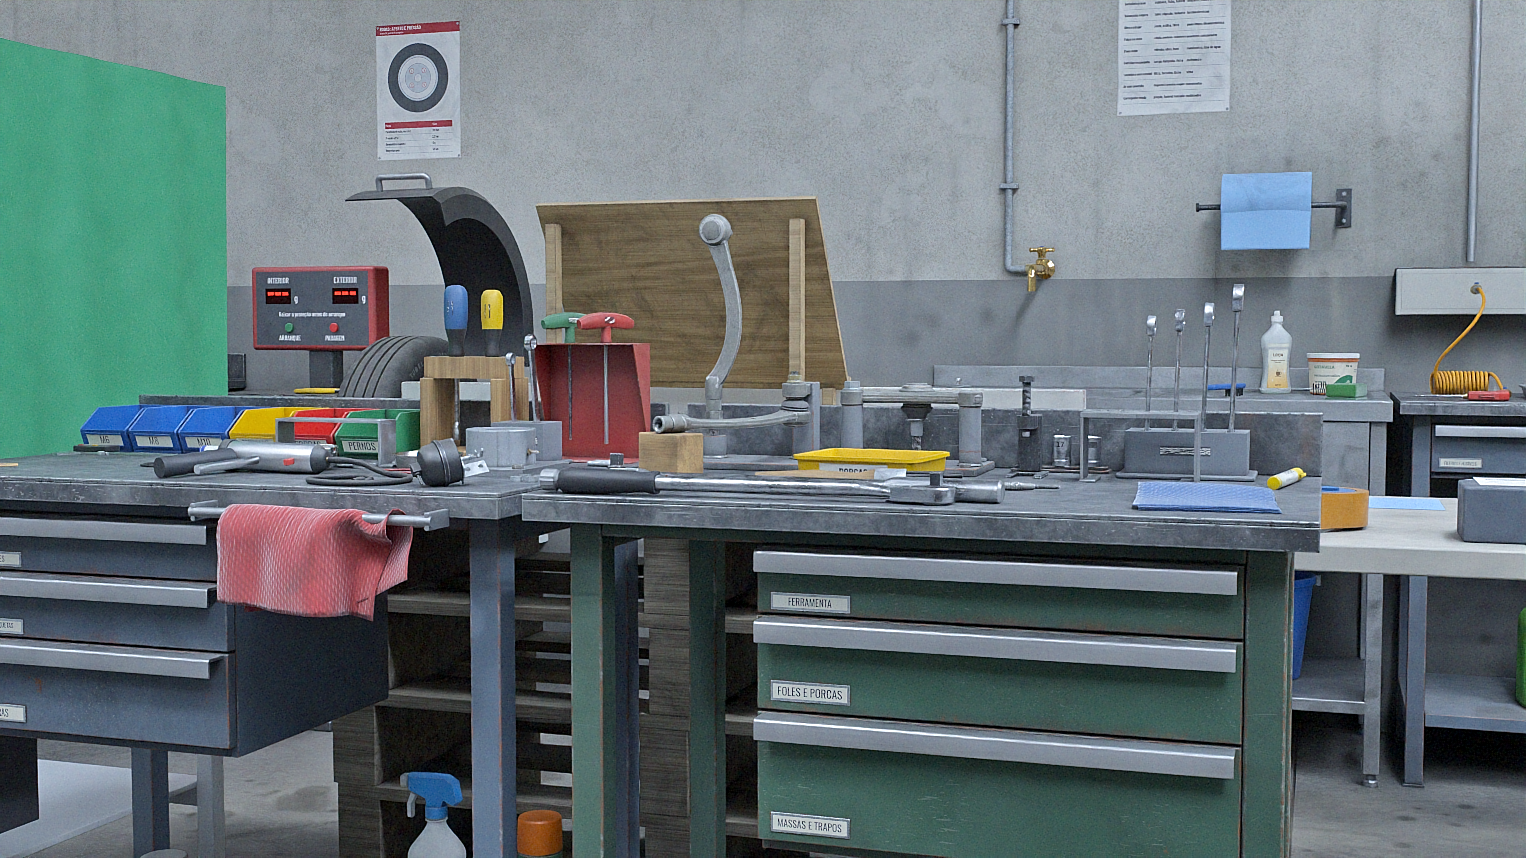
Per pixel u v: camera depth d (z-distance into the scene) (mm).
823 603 1815
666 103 4922
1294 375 4395
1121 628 1717
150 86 2818
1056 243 4587
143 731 2111
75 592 2095
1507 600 4277
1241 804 1709
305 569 1859
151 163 2823
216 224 3007
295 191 5337
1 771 2745
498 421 2320
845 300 4785
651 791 2574
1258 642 1675
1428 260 4291
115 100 2746
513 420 2244
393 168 5221
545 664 2946
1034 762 1724
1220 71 4425
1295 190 4197
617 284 2650
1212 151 4443
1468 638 4312
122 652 2085
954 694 1777
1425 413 3753
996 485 1749
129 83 2773
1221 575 1654
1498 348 4250
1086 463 2034
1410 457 4251
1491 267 4153
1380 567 2184
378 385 4269
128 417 2582
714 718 2270
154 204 2831
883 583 1795
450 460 1927
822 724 1795
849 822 1821
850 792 1820
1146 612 1708
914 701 1791
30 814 2808
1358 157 4330
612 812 1941
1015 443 2193
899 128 4707
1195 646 1669
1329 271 4368
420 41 5165
